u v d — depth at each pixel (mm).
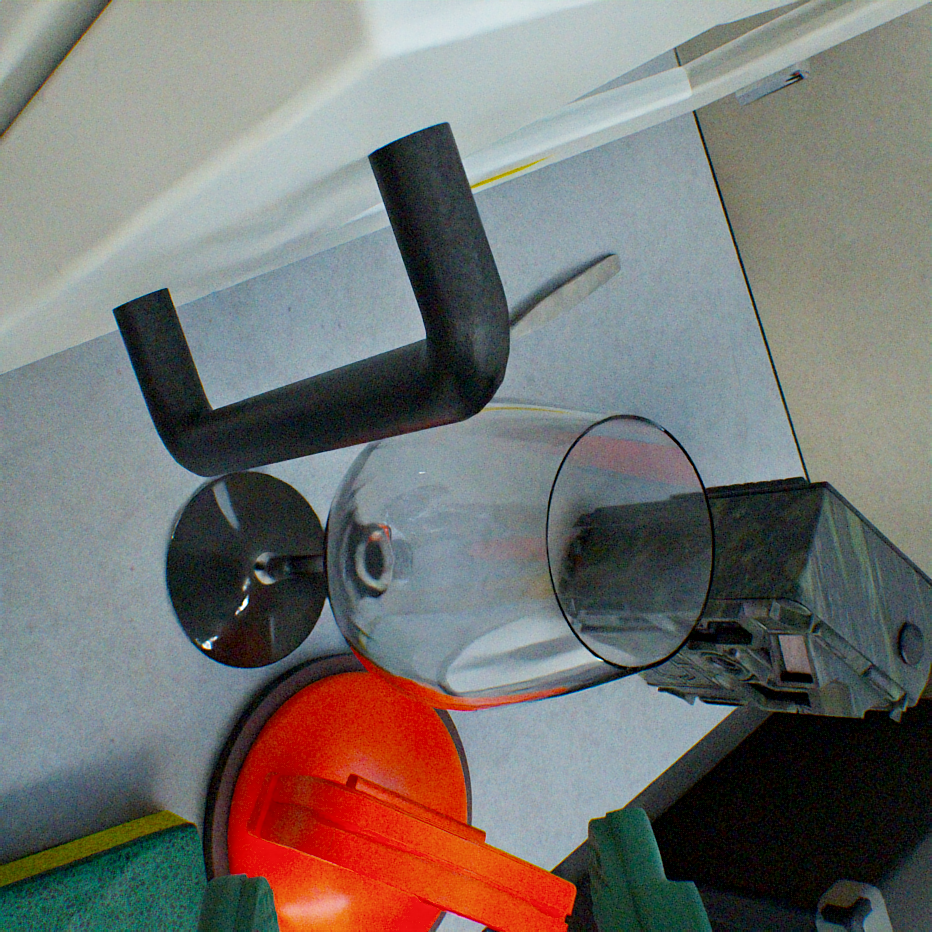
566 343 592
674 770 601
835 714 484
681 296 644
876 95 997
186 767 454
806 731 1137
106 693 439
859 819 960
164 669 453
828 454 1150
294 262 507
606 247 616
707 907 966
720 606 484
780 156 1086
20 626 424
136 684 446
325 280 515
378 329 528
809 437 1161
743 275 677
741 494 507
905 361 1055
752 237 1138
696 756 612
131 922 403
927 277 1014
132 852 405
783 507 484
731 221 1151
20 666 423
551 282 591
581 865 560
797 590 457
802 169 1073
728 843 1001
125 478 453
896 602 490
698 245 657
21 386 434
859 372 1095
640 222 632
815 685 466
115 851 403
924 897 895
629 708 588
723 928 973
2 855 411
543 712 557
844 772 1038
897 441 1087
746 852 977
